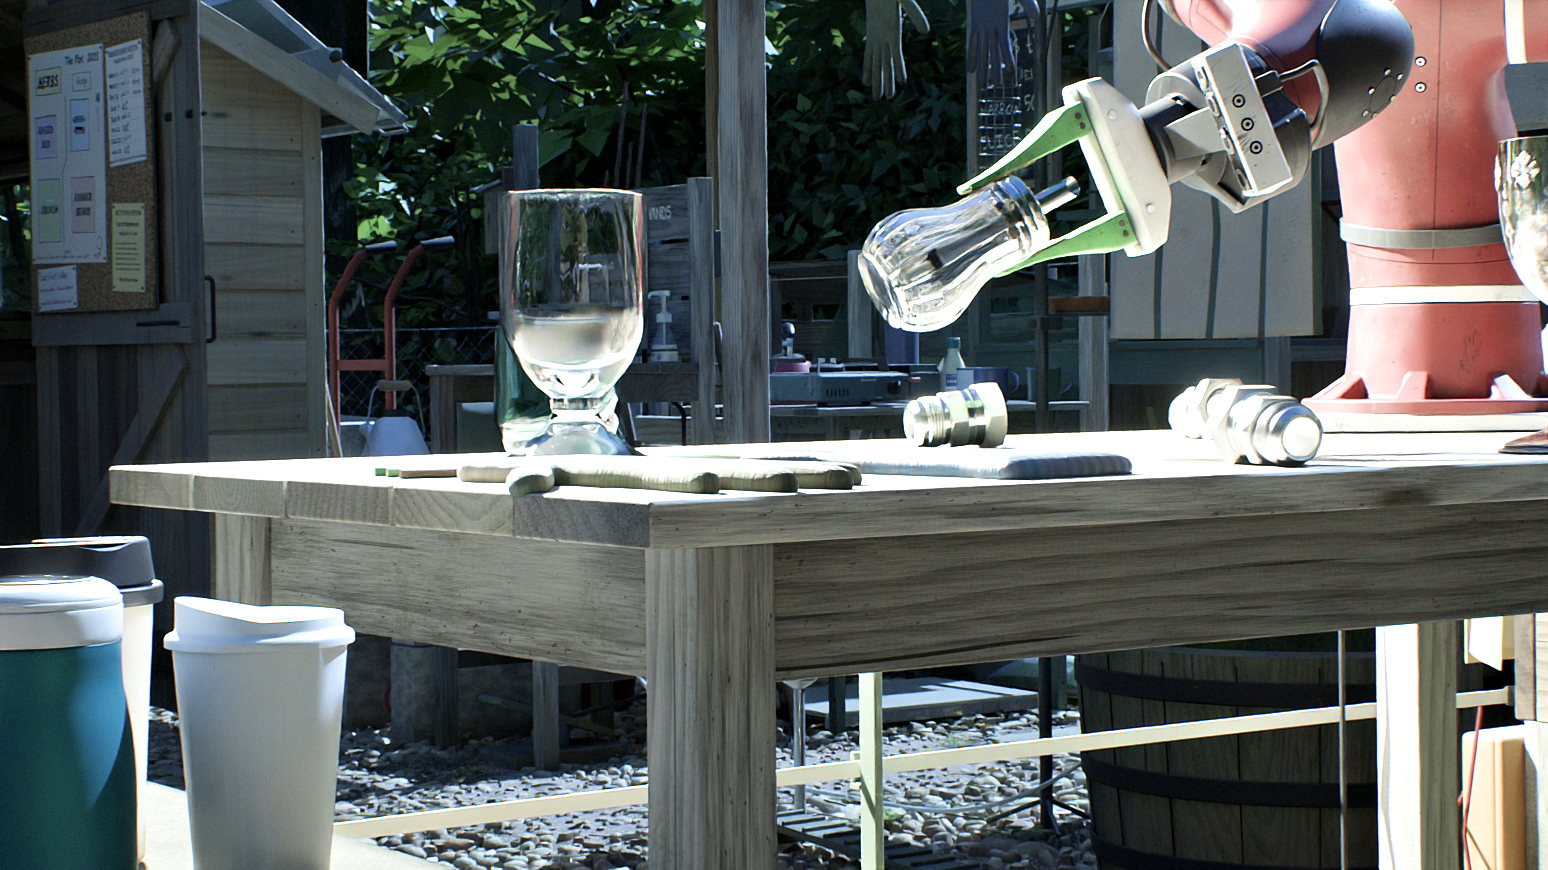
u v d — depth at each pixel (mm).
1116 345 8027
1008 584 1389
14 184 9198
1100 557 1424
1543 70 3355
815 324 9679
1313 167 3694
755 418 4756
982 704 6376
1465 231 2064
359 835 1886
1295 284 3721
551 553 1400
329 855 1227
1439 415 2045
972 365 8597
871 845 2115
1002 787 5358
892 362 6485
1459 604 1578
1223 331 3839
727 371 4771
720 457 1579
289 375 7386
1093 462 1395
